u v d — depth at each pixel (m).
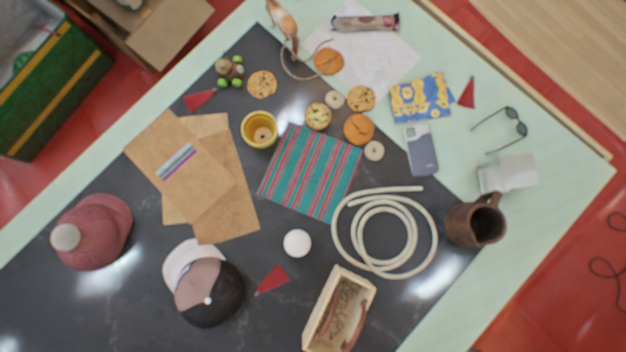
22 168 2.130
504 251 1.191
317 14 1.325
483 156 1.241
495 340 1.972
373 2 1.332
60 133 2.162
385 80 1.284
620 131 2.151
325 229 1.204
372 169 1.234
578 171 1.232
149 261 1.190
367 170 1.234
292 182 1.227
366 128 1.228
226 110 1.269
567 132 1.253
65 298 1.173
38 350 1.148
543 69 2.214
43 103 1.957
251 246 1.196
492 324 1.985
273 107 1.270
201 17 1.957
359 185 1.226
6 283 1.181
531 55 2.228
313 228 1.204
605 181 1.226
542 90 2.192
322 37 1.311
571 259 2.037
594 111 2.171
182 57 2.234
